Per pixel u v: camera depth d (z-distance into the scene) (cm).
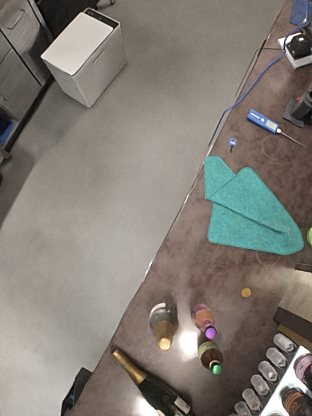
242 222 103.5
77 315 199.2
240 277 101.7
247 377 97.7
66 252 203.9
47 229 205.6
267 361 98.3
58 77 188.4
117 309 199.7
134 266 202.8
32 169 210.2
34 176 209.7
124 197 207.8
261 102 108.5
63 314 199.3
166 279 101.7
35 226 205.8
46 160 210.9
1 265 202.9
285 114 106.7
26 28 152.5
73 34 171.8
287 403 78.8
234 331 99.6
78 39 171.3
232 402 96.7
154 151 211.2
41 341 197.1
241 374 97.9
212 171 105.4
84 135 212.7
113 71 208.8
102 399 97.0
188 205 104.4
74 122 213.9
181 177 209.2
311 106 95.1
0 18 130.7
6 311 199.3
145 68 218.3
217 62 218.8
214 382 97.6
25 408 191.2
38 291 200.9
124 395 97.2
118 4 225.4
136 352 99.0
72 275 202.2
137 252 203.8
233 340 99.3
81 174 209.7
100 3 225.7
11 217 206.6
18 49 156.5
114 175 209.5
